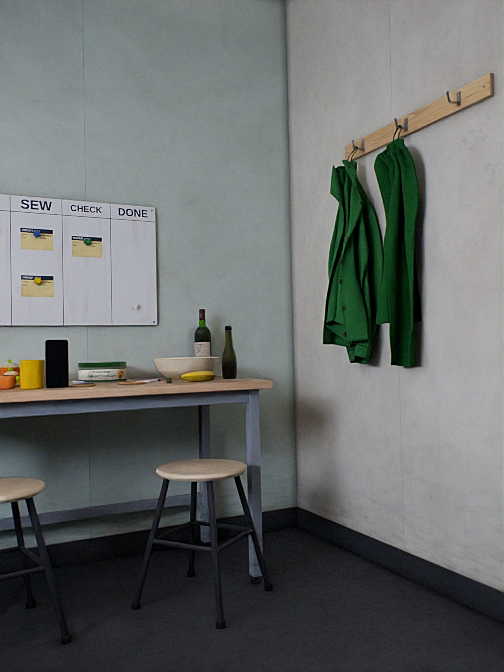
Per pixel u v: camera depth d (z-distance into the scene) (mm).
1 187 2495
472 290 2054
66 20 2633
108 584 2342
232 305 2937
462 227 2091
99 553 2614
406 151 2206
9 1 2533
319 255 2867
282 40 3109
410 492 2329
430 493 2235
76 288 2599
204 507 2744
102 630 1956
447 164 2149
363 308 2399
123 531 2670
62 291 2573
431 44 2214
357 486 2621
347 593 2207
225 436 2899
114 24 2726
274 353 3030
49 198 2563
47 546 2522
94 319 2628
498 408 1963
